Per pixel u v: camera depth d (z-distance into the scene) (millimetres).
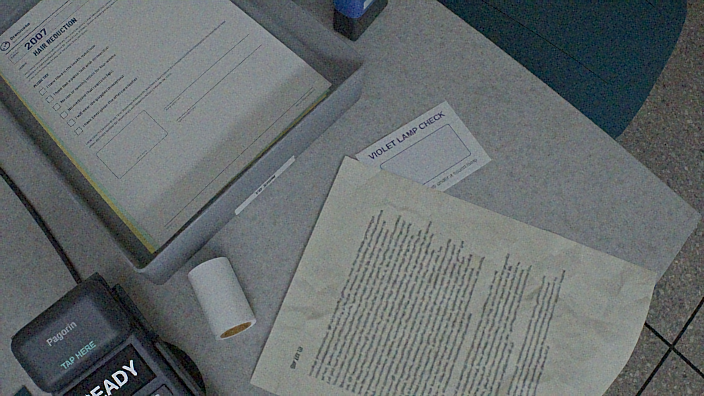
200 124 599
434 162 594
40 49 630
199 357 538
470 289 556
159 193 577
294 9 589
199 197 576
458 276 560
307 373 534
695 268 1315
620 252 566
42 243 571
